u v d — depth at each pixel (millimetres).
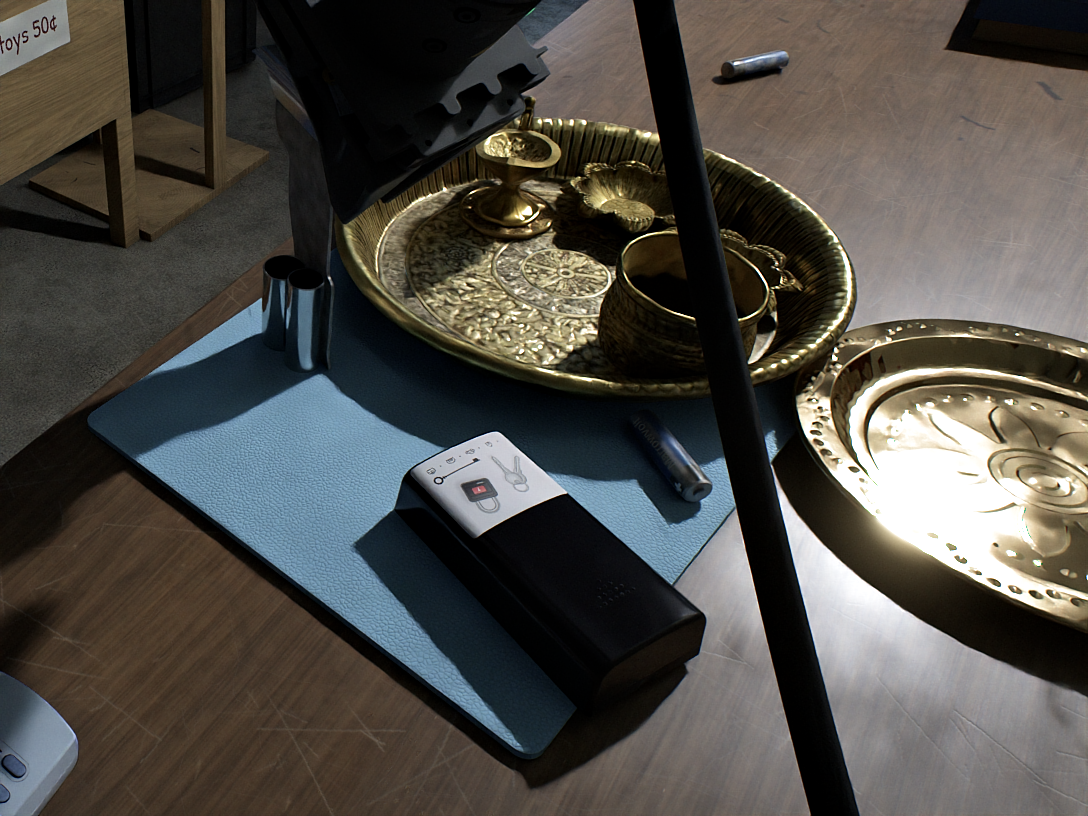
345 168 451
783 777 409
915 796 403
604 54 897
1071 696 433
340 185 462
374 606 467
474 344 602
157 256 1992
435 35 358
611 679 415
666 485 515
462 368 587
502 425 551
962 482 516
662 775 410
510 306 627
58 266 1981
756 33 912
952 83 825
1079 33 842
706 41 906
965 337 574
